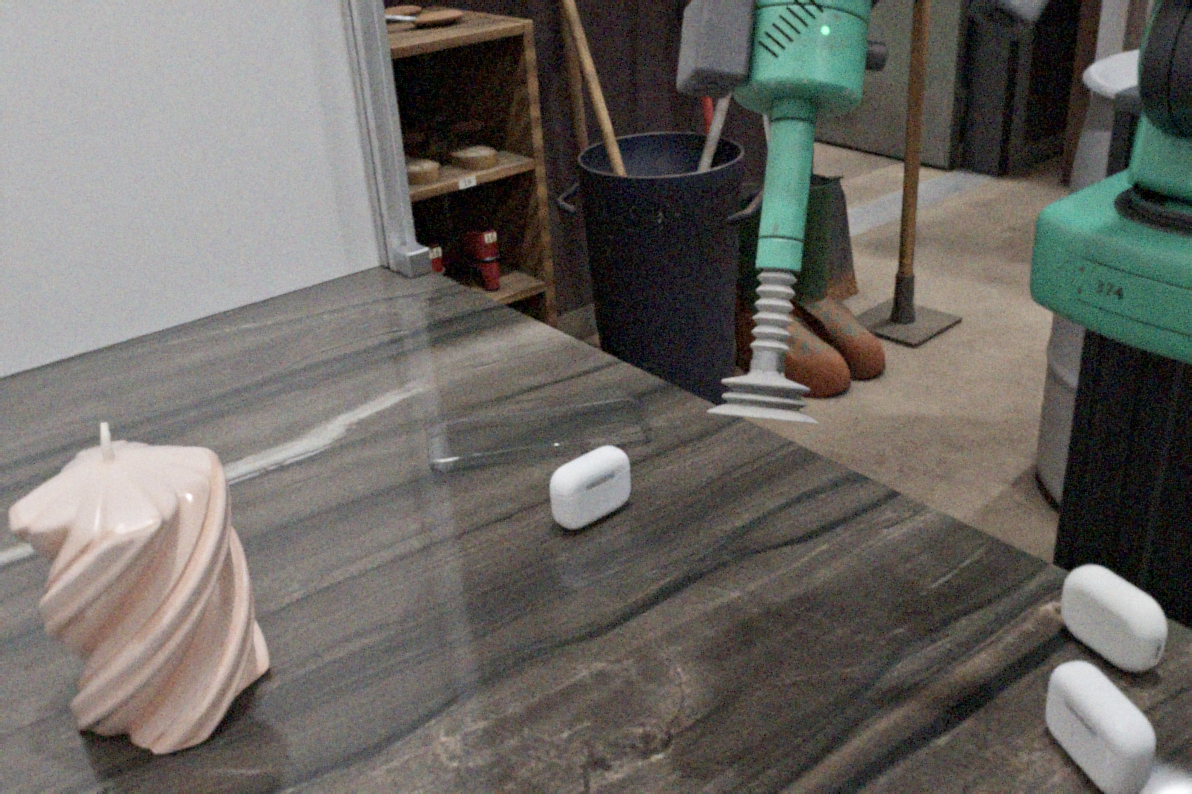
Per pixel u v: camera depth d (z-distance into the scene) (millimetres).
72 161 1029
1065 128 3924
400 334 1085
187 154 1090
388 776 584
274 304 1173
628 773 576
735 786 564
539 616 692
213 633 610
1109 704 535
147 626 579
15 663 682
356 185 1208
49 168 1020
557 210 2648
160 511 564
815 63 449
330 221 1203
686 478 823
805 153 467
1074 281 832
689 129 2829
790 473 821
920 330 2722
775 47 452
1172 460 1028
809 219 2496
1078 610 631
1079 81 3497
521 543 763
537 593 713
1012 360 2580
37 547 576
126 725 612
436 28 2032
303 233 1188
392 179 1205
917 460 2222
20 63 979
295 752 603
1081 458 1099
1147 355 1019
